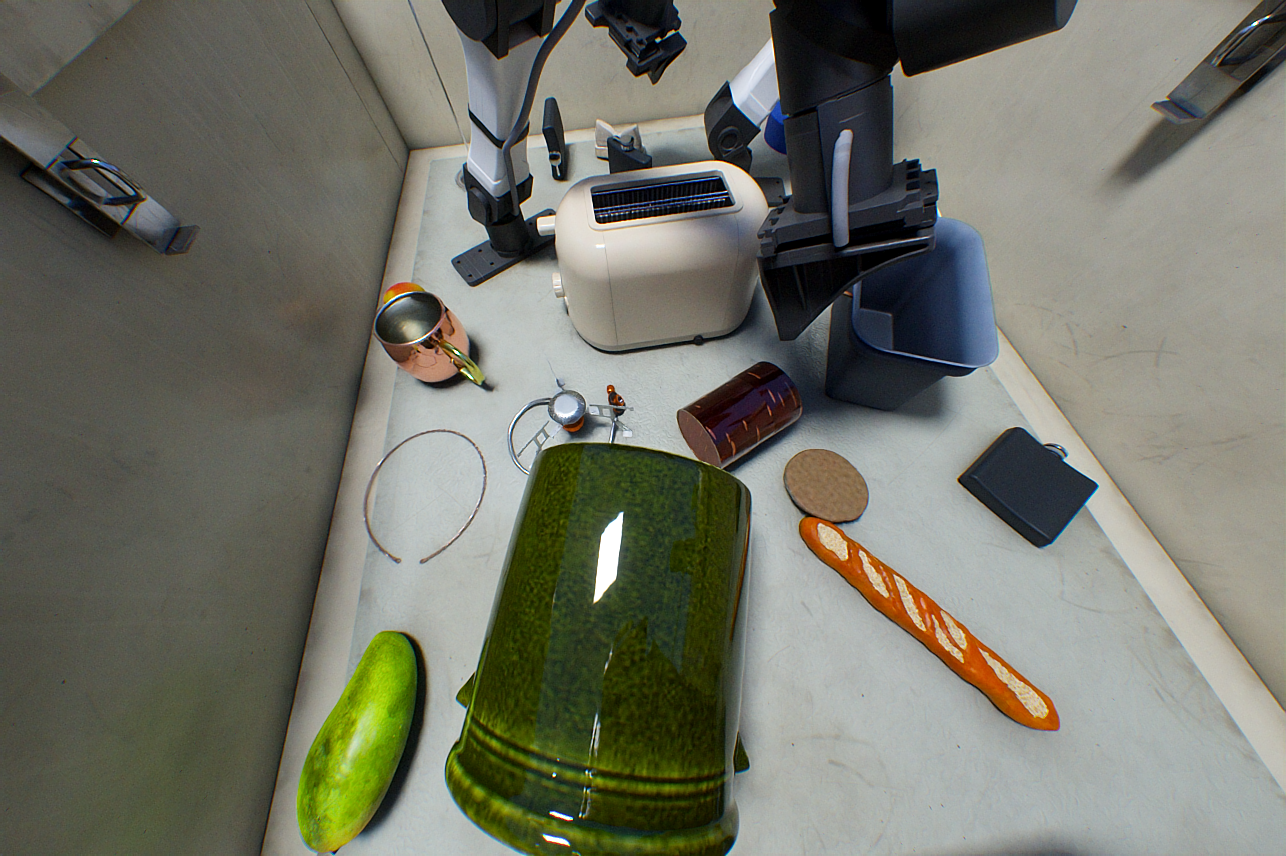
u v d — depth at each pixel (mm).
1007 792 331
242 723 334
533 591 250
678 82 787
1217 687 358
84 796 239
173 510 307
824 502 428
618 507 257
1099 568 406
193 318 343
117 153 305
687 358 549
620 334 515
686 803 208
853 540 411
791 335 324
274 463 400
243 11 445
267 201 440
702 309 498
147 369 303
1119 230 412
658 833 197
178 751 288
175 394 320
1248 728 344
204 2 398
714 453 421
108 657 258
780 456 477
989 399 501
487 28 308
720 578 259
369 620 411
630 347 543
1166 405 396
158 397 308
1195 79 333
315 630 410
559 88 767
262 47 465
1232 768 332
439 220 711
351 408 527
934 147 614
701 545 258
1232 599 371
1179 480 395
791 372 531
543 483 292
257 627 359
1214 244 350
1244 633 366
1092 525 426
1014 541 422
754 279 490
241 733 332
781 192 693
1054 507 415
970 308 410
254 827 331
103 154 296
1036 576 405
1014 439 448
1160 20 362
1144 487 422
